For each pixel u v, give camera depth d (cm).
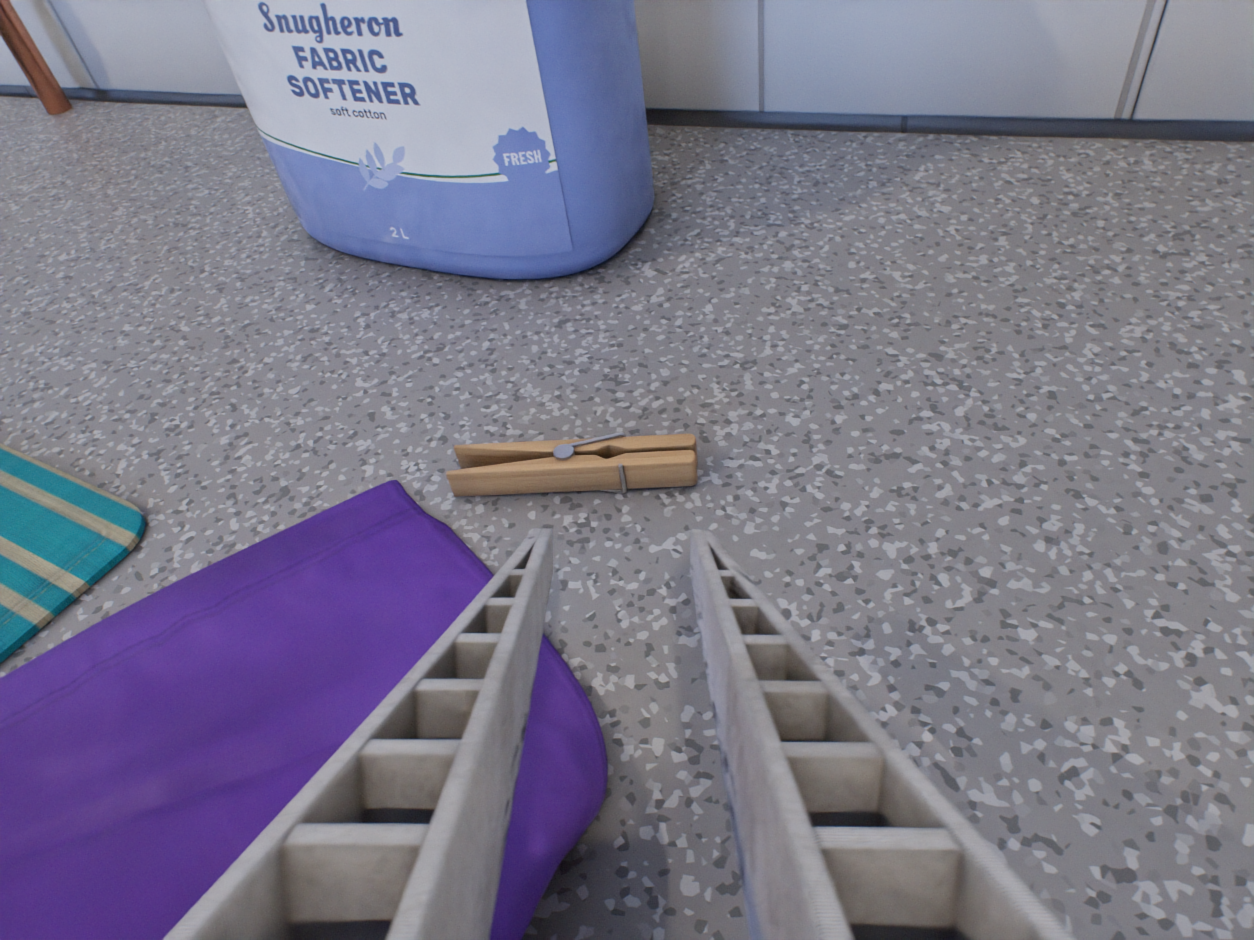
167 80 54.1
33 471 28.5
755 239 33.4
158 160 47.6
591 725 18.7
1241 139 35.2
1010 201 32.8
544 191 30.3
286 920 7.3
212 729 20.4
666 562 22.5
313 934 7.4
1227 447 22.8
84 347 34.3
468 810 7.9
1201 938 15.0
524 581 13.9
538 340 30.5
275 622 22.5
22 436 30.5
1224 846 16.0
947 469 23.5
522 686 12.2
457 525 24.5
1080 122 36.9
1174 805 16.6
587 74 28.4
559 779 16.9
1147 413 24.0
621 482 24.2
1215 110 34.1
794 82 39.4
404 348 31.3
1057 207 32.1
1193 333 26.1
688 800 17.9
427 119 29.3
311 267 36.6
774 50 38.8
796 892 6.9
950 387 25.9
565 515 24.2
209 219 41.3
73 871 17.2
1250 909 15.3
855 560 21.7
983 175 34.5
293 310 34.3
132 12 51.4
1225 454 22.6
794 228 33.6
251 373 31.5
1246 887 15.5
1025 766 17.5
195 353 32.9
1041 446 23.7
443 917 6.8
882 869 7.2
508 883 14.6
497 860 9.8
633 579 22.3
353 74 29.3
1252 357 25.0
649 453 23.9
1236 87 33.4
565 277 33.3
